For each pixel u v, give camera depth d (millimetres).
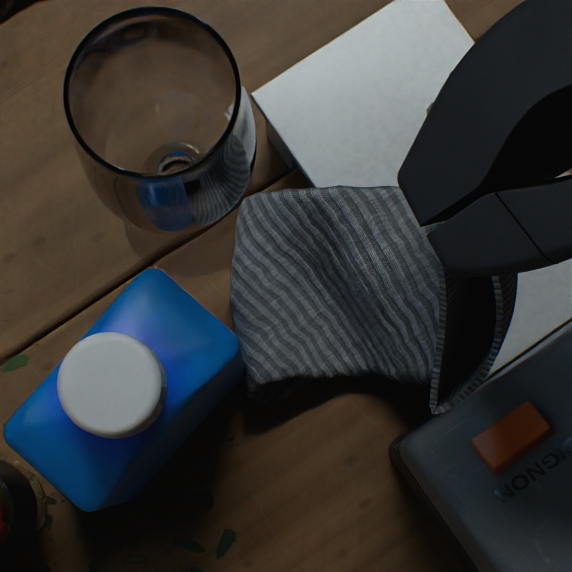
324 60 619
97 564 635
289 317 628
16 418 504
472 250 408
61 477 502
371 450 641
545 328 606
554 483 517
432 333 596
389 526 638
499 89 389
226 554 636
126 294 507
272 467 640
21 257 651
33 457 504
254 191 657
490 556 512
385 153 615
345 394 644
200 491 639
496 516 518
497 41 386
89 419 468
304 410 643
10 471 592
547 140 418
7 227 652
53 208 653
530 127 398
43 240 651
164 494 638
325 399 644
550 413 534
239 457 641
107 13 663
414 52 620
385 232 604
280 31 663
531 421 530
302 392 644
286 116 616
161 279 511
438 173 409
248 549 636
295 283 631
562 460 522
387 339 611
